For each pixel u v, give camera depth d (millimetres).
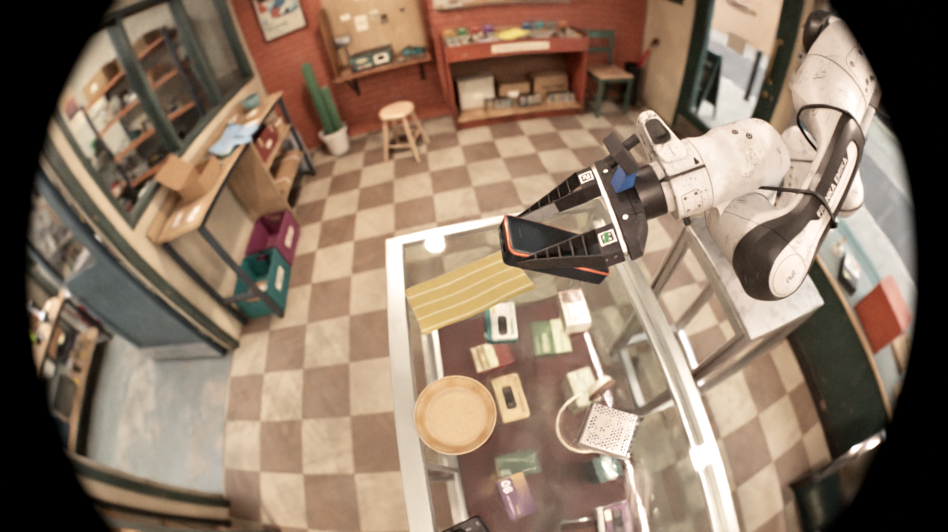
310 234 2300
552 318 1181
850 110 146
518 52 2335
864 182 2140
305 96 2657
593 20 2476
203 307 1494
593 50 2645
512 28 2444
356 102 2863
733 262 286
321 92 2426
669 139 295
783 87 1260
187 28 1209
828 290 1002
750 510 866
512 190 2327
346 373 1615
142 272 1057
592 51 2653
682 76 2307
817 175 187
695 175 282
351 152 2946
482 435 523
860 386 716
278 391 1566
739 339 603
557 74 2797
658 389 1376
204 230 1215
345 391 1553
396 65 2300
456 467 896
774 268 225
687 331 1529
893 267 1333
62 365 1683
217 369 1664
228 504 1124
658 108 2872
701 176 280
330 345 1725
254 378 1620
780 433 1049
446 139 2855
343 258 2109
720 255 697
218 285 1679
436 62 2704
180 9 1069
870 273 905
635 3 2293
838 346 918
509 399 774
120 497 499
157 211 1175
